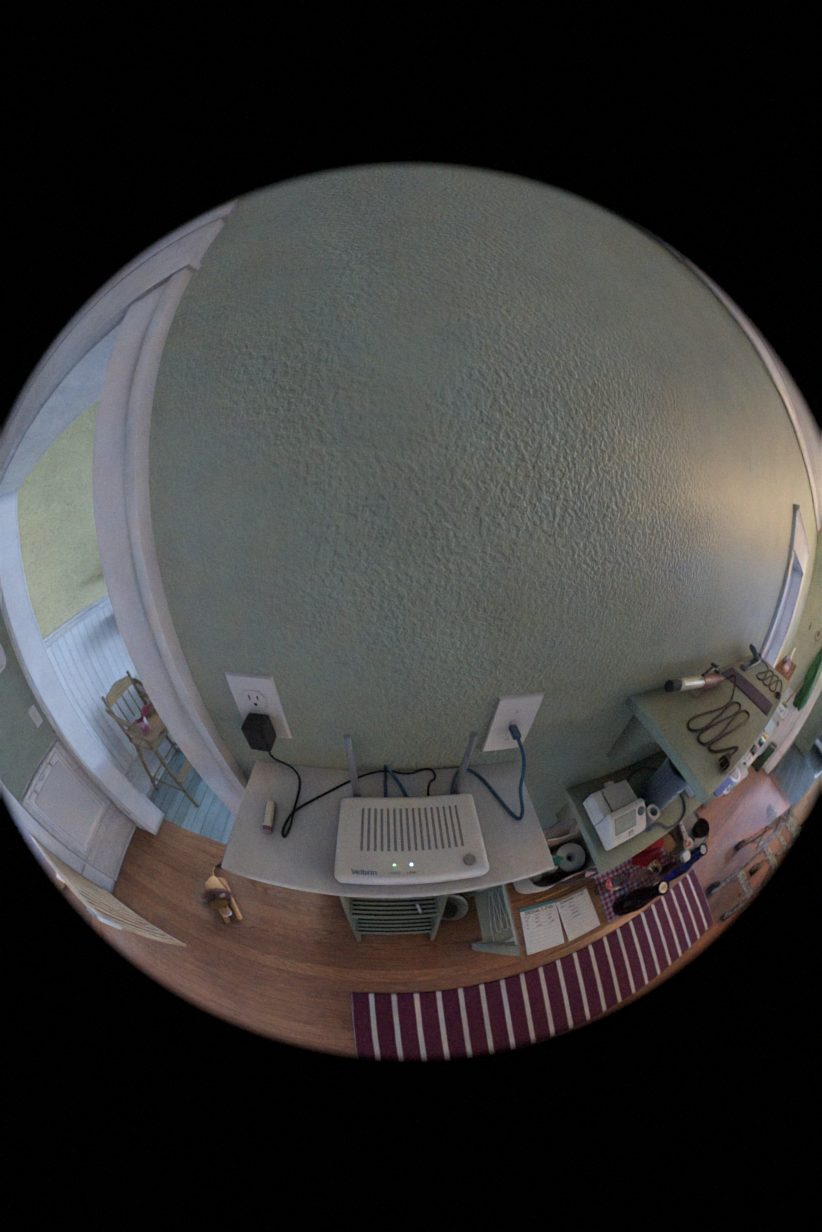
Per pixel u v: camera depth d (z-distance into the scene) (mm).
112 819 617
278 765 358
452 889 207
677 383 147
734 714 241
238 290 98
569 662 312
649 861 441
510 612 274
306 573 243
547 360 164
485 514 230
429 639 281
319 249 85
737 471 188
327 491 214
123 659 1163
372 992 337
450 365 170
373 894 199
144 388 119
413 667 295
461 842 244
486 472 214
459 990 344
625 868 468
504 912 698
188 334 112
